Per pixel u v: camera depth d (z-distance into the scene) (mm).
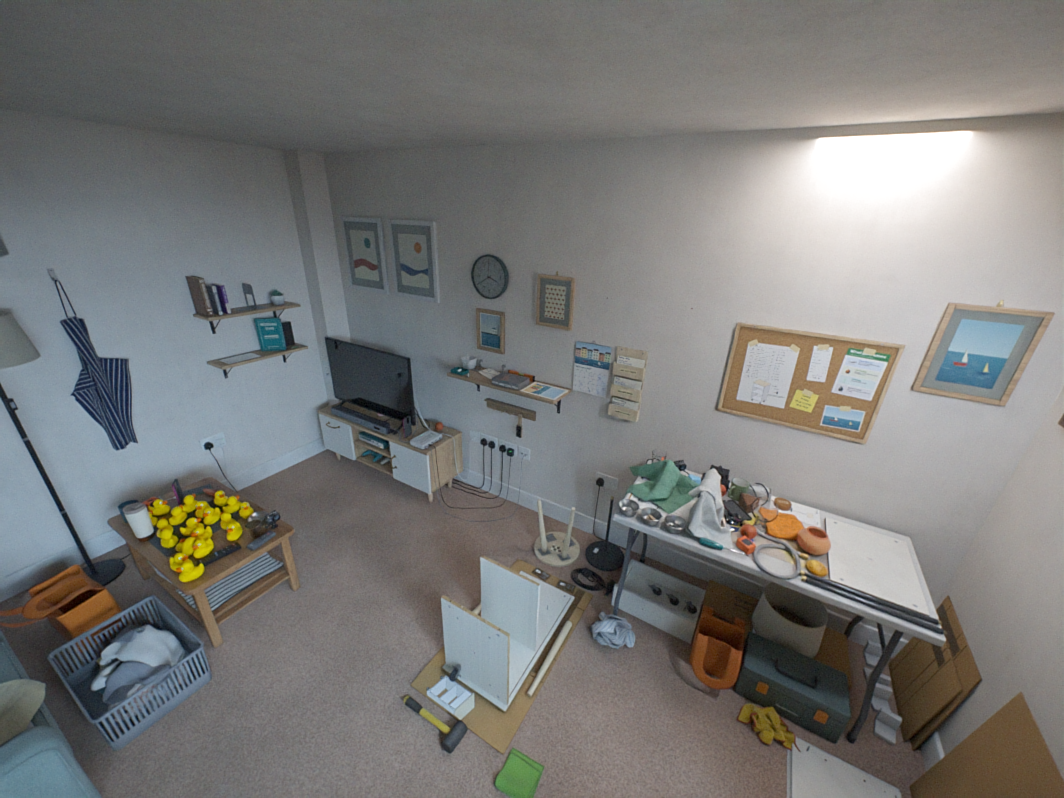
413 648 2093
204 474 2983
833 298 1789
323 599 2336
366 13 835
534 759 1685
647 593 2432
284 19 877
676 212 1986
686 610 2336
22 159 1992
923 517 1885
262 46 1031
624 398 2433
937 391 1703
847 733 1814
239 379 3036
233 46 1040
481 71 1147
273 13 852
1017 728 1317
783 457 2103
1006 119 1398
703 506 1835
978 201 1489
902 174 1563
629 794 1594
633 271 2178
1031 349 1531
